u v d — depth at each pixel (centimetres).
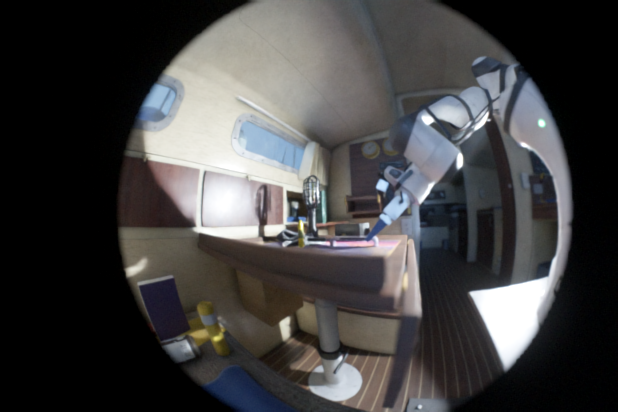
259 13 17.4
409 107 132.6
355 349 67.4
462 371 31.3
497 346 7.5
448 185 321.4
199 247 39.5
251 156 67.0
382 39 57.7
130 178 14.5
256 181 70.3
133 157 14.4
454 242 263.4
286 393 14.1
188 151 37.0
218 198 50.9
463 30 30.9
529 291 12.8
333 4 20.9
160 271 24.2
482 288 102.1
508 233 85.0
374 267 14.5
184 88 25.6
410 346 11.7
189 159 38.2
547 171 49.2
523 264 63.6
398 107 114.9
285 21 25.1
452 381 28.2
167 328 13.7
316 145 108.3
